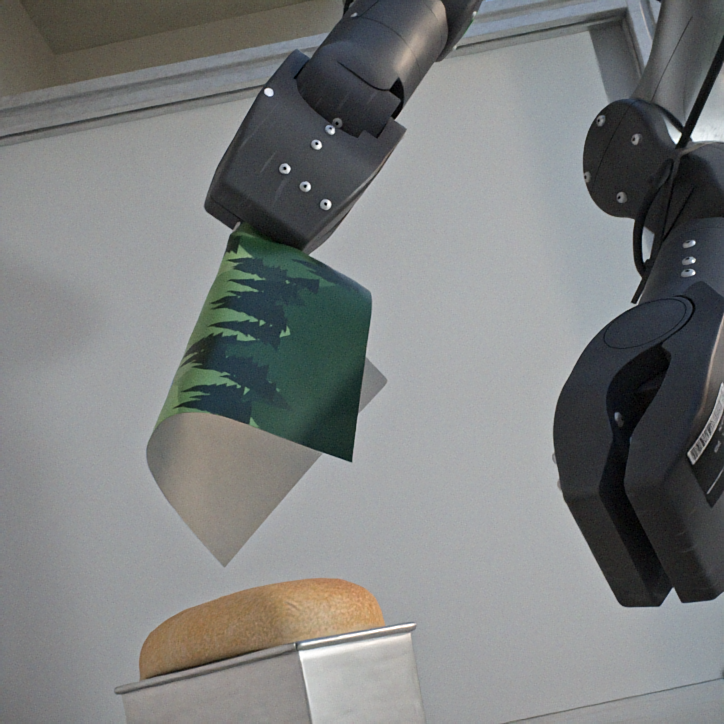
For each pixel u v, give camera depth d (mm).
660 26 661
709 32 648
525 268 1330
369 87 727
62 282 1343
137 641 1248
